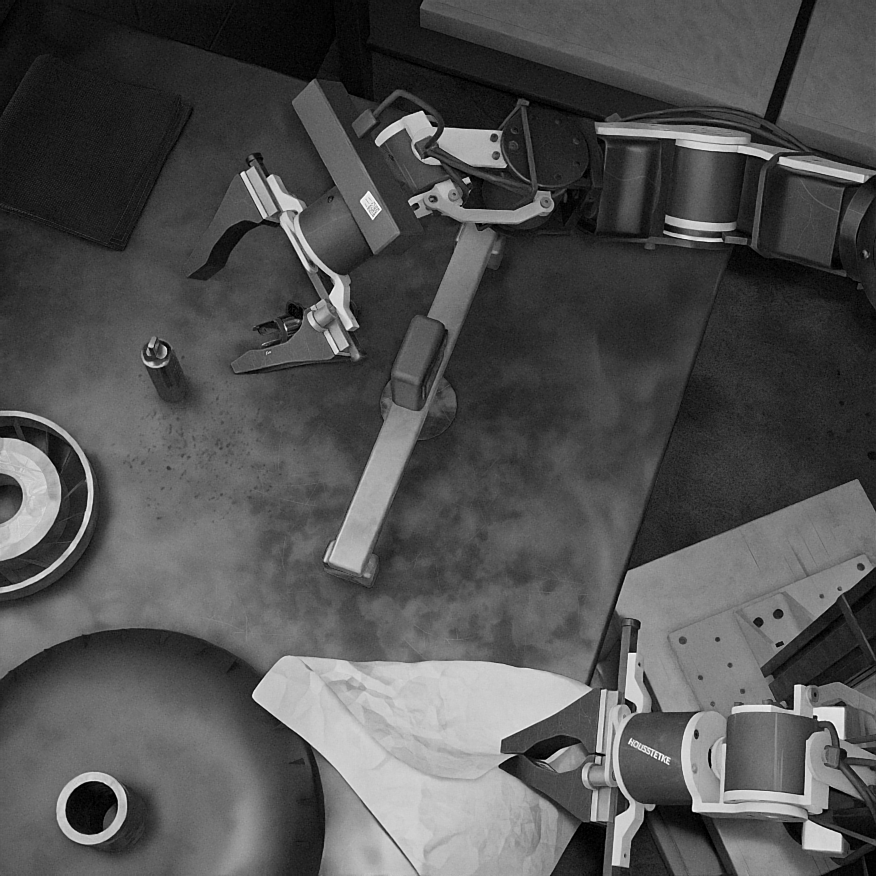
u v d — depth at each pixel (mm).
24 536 1038
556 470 1091
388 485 1039
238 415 1106
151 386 1114
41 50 1232
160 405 1108
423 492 1083
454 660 1035
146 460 1091
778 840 1401
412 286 1149
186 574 1058
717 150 983
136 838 926
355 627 1044
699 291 1149
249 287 1147
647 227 989
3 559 1032
